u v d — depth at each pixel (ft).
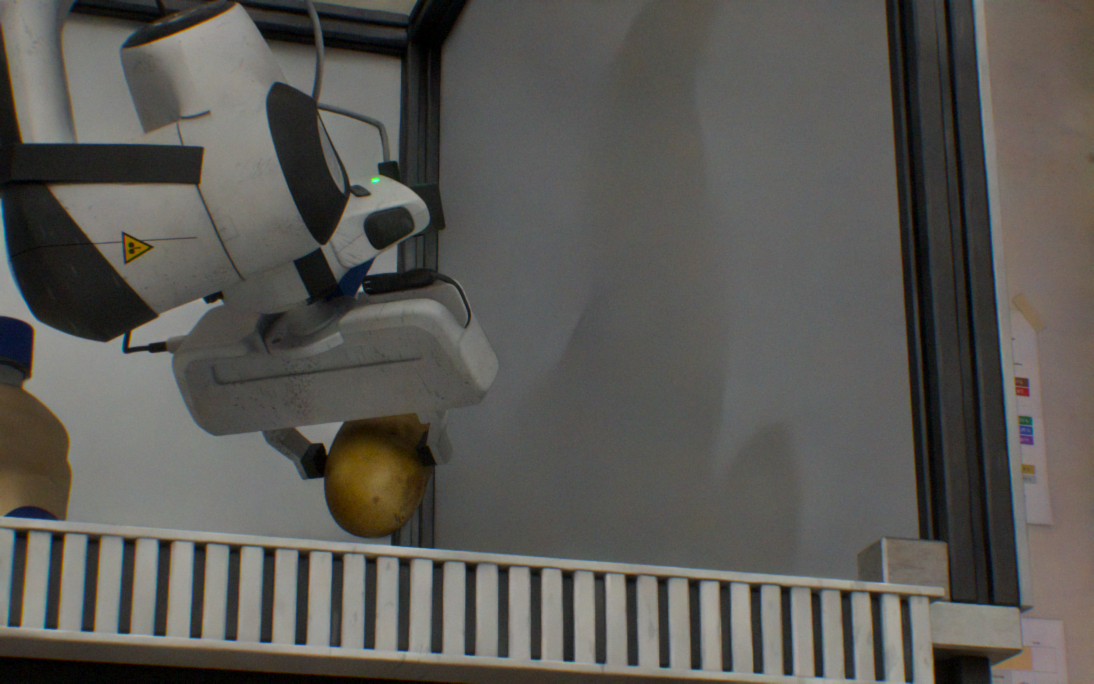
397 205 4.519
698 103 4.639
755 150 4.304
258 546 2.757
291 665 2.773
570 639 2.844
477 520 5.953
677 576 2.903
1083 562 9.636
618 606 2.868
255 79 4.177
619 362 4.956
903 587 2.991
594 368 5.124
